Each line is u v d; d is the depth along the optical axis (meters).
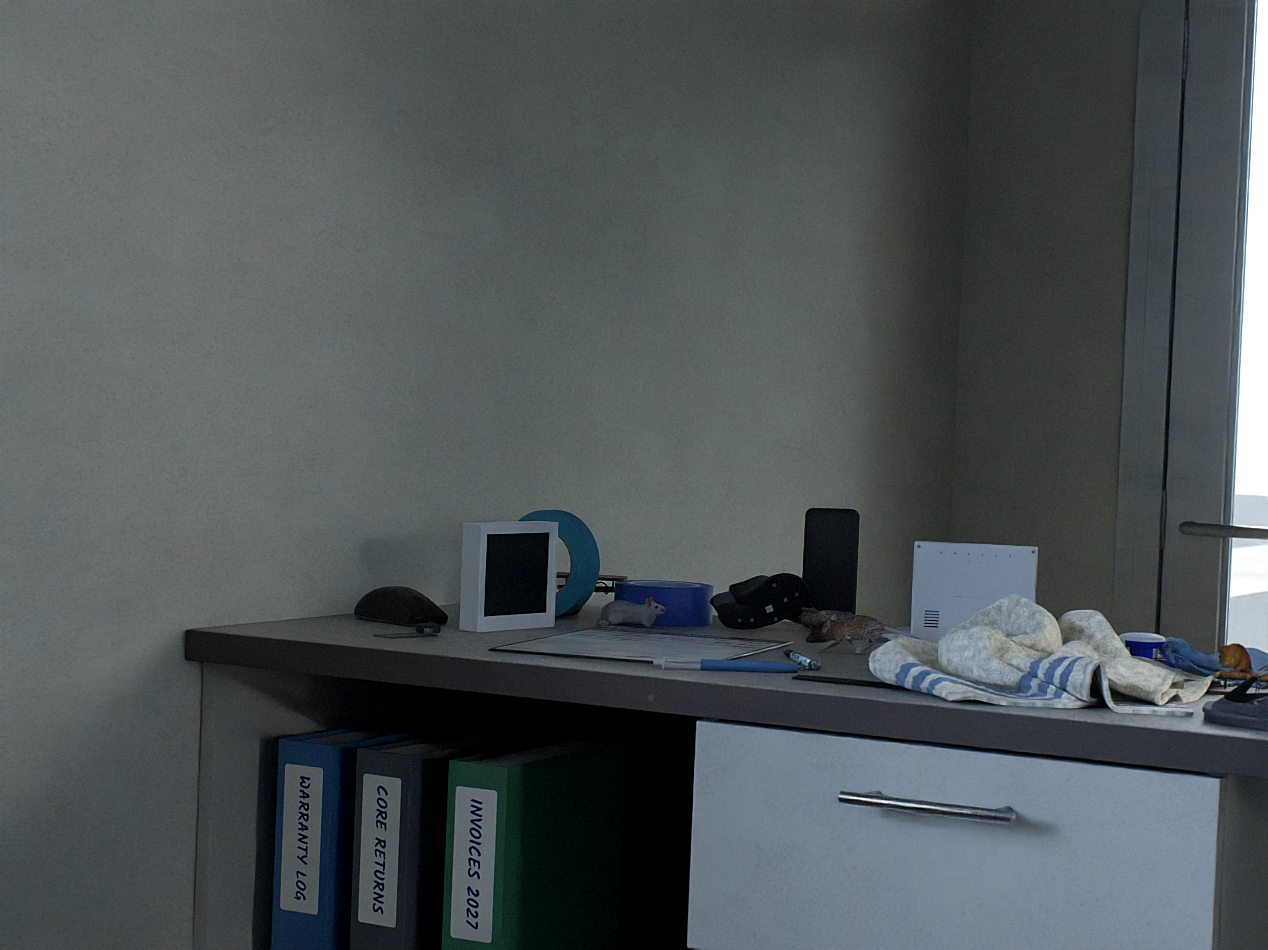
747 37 3.893
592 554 3.097
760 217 3.960
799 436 4.118
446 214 3.214
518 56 3.340
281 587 2.960
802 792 2.470
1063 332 4.574
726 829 2.509
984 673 2.463
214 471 2.844
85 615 2.673
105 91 2.659
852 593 3.143
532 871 2.788
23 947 2.618
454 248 3.234
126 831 2.747
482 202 3.284
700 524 3.841
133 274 2.711
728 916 2.509
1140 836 2.309
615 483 3.615
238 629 2.826
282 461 2.950
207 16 2.795
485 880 2.743
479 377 3.298
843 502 4.275
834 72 4.162
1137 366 4.502
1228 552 4.446
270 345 2.920
